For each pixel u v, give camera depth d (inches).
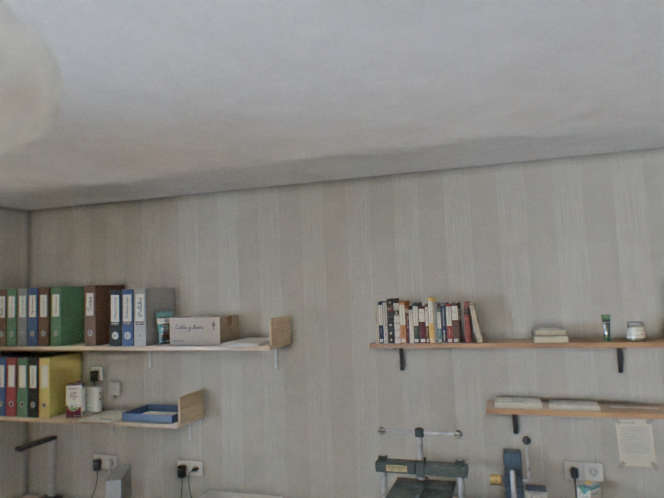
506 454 102.80
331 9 46.84
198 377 130.50
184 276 133.51
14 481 140.22
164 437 132.24
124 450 135.43
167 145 88.38
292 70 59.71
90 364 140.25
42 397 130.58
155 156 95.24
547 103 74.33
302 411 121.98
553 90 69.25
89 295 128.12
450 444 111.81
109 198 135.36
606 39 54.86
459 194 114.61
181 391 131.65
